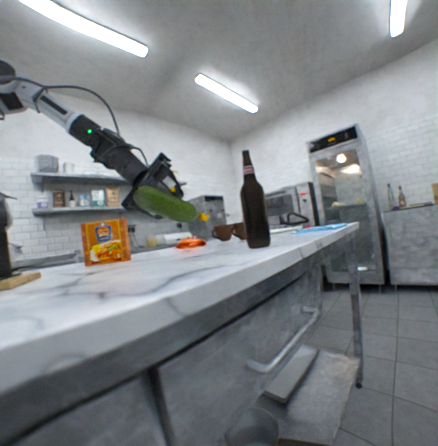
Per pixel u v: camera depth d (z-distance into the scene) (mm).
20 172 1746
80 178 1995
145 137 2850
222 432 215
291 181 3357
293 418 629
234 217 4056
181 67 2081
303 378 828
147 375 195
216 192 3776
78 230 2109
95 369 140
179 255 538
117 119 2565
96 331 130
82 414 124
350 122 2607
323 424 577
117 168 409
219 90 2483
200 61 2033
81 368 133
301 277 419
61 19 1222
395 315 1471
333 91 2713
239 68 2212
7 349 93
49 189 1937
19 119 1751
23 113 1778
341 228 670
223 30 1670
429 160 1996
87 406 129
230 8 1450
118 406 144
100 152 414
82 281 293
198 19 1524
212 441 202
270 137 3572
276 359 249
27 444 101
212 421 207
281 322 338
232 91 2628
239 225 809
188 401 191
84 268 493
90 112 2310
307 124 3063
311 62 2174
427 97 1923
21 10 1170
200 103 2818
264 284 317
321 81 2545
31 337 104
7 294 233
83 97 2220
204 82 2295
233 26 1636
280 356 255
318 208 2322
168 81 2271
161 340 184
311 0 1401
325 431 550
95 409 131
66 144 2091
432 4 1479
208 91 2574
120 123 2592
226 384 231
